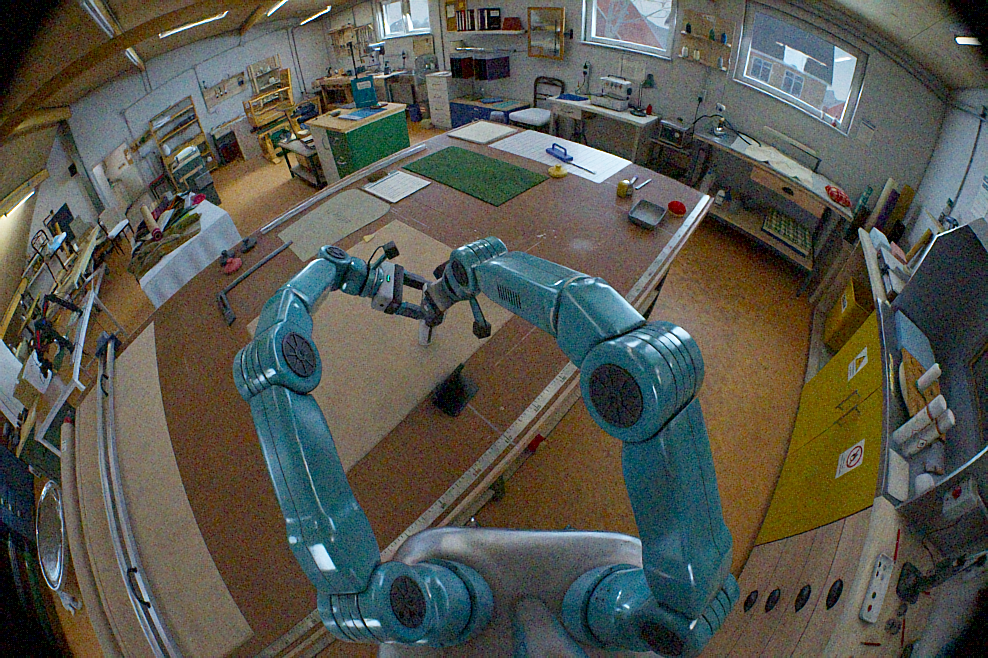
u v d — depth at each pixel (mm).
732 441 1541
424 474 680
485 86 3901
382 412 771
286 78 3805
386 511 626
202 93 3868
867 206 1689
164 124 3557
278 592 482
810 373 1645
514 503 1439
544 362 852
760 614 689
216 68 3779
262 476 653
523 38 3062
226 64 3898
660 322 306
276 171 4099
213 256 1952
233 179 4263
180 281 1757
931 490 307
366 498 641
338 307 991
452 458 703
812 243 2254
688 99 2448
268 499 618
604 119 3212
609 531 520
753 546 1166
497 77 3365
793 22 1249
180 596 400
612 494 1439
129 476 571
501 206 1309
